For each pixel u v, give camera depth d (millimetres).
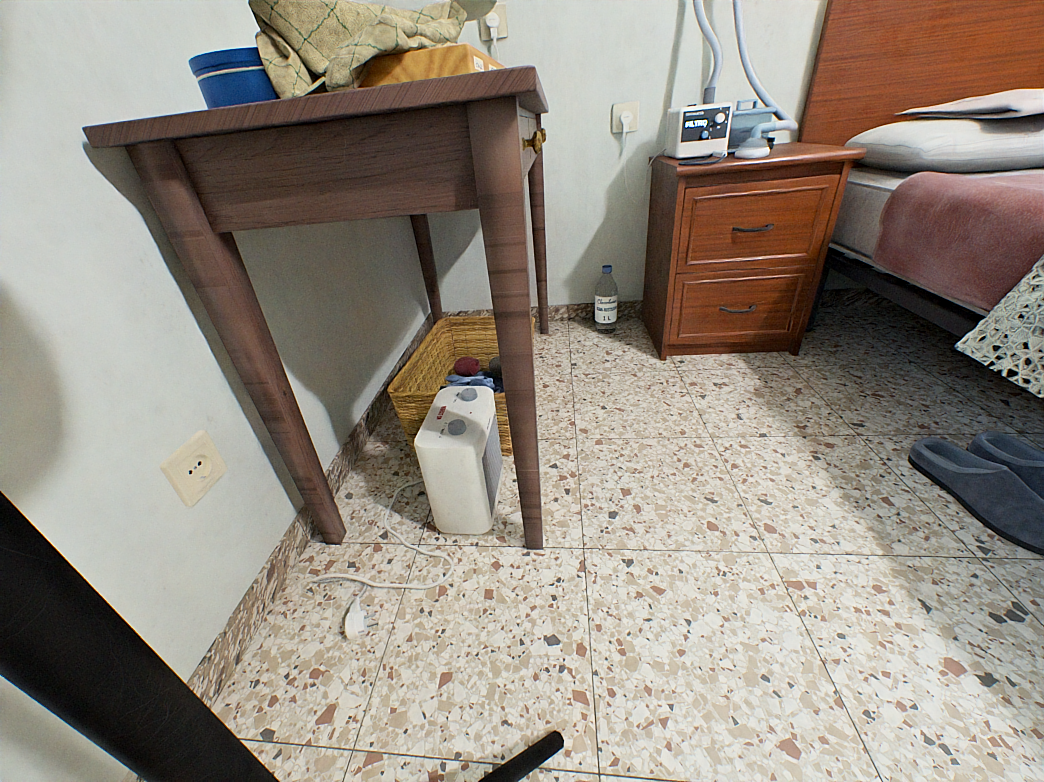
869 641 628
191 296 639
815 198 1108
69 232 482
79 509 483
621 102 1355
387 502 969
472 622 712
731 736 550
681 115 1154
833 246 1239
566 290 1689
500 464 969
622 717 579
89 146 506
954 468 817
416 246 1659
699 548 788
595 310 1584
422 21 546
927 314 924
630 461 1004
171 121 466
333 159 505
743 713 569
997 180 897
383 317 1328
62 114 479
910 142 1020
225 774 193
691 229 1174
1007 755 509
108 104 529
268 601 766
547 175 1485
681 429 1085
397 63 480
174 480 591
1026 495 742
